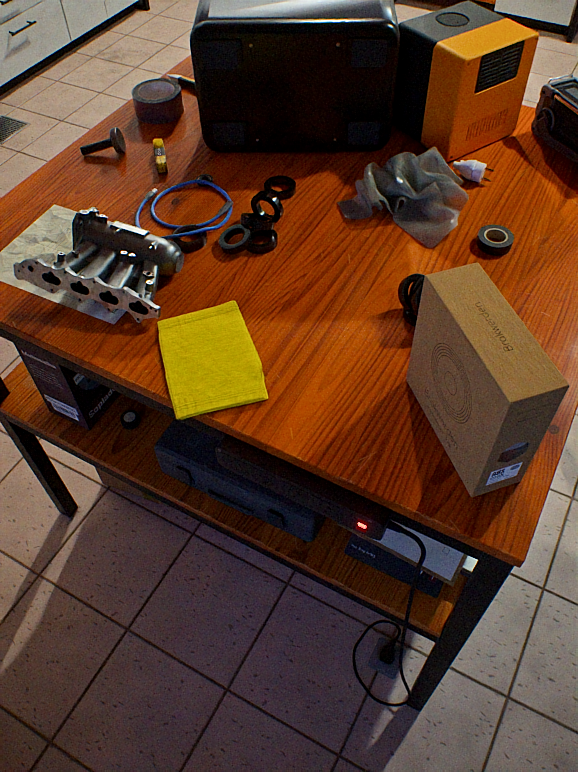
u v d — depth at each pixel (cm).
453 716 150.9
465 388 77.6
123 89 334.5
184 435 123.9
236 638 163.2
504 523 82.2
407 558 112.6
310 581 172.0
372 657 157.3
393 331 102.8
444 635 109.9
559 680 155.2
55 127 313.3
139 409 140.0
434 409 88.8
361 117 126.3
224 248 113.5
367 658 159.5
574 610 165.5
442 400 85.3
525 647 160.4
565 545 176.5
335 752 147.0
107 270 107.2
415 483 86.1
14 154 299.8
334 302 107.0
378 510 86.3
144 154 134.8
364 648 161.0
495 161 130.9
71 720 151.9
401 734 148.8
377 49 115.4
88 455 133.8
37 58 337.3
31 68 344.7
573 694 153.1
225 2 119.2
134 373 98.6
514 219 119.4
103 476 186.5
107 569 175.0
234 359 99.0
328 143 130.9
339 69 118.8
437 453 88.8
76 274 103.7
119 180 129.3
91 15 358.1
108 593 170.9
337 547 119.8
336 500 87.4
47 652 161.7
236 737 149.2
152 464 131.5
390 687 155.3
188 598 169.8
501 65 120.1
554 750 145.8
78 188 128.0
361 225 119.1
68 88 336.9
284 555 119.2
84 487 190.7
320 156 133.0
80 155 135.2
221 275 111.5
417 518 84.2
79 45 367.7
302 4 118.0
